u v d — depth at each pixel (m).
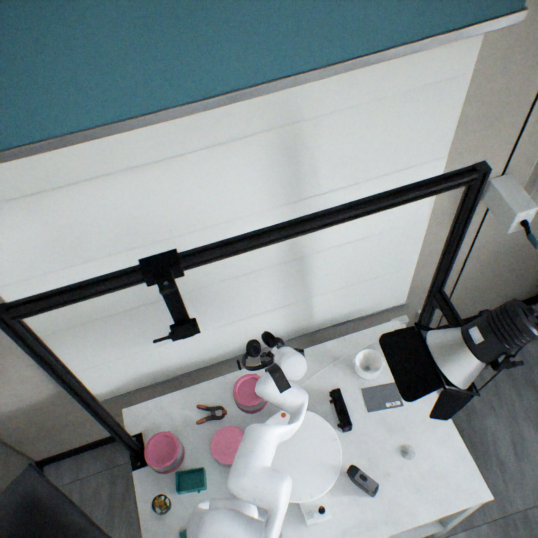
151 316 1.774
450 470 1.812
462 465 1.818
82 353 1.825
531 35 1.428
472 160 1.776
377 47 1.090
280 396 1.401
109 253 1.468
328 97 1.271
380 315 2.518
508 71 1.504
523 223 1.833
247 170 1.376
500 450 2.556
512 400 2.679
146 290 1.653
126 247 1.469
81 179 1.240
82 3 0.854
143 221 1.409
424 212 1.784
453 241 1.385
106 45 0.917
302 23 0.996
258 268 1.746
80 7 0.858
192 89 1.033
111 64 0.945
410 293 2.428
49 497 1.068
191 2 0.903
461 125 1.620
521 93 1.592
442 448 1.852
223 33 0.963
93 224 1.363
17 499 1.060
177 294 1.149
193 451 1.903
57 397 2.184
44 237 1.348
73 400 2.247
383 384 1.985
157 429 1.955
